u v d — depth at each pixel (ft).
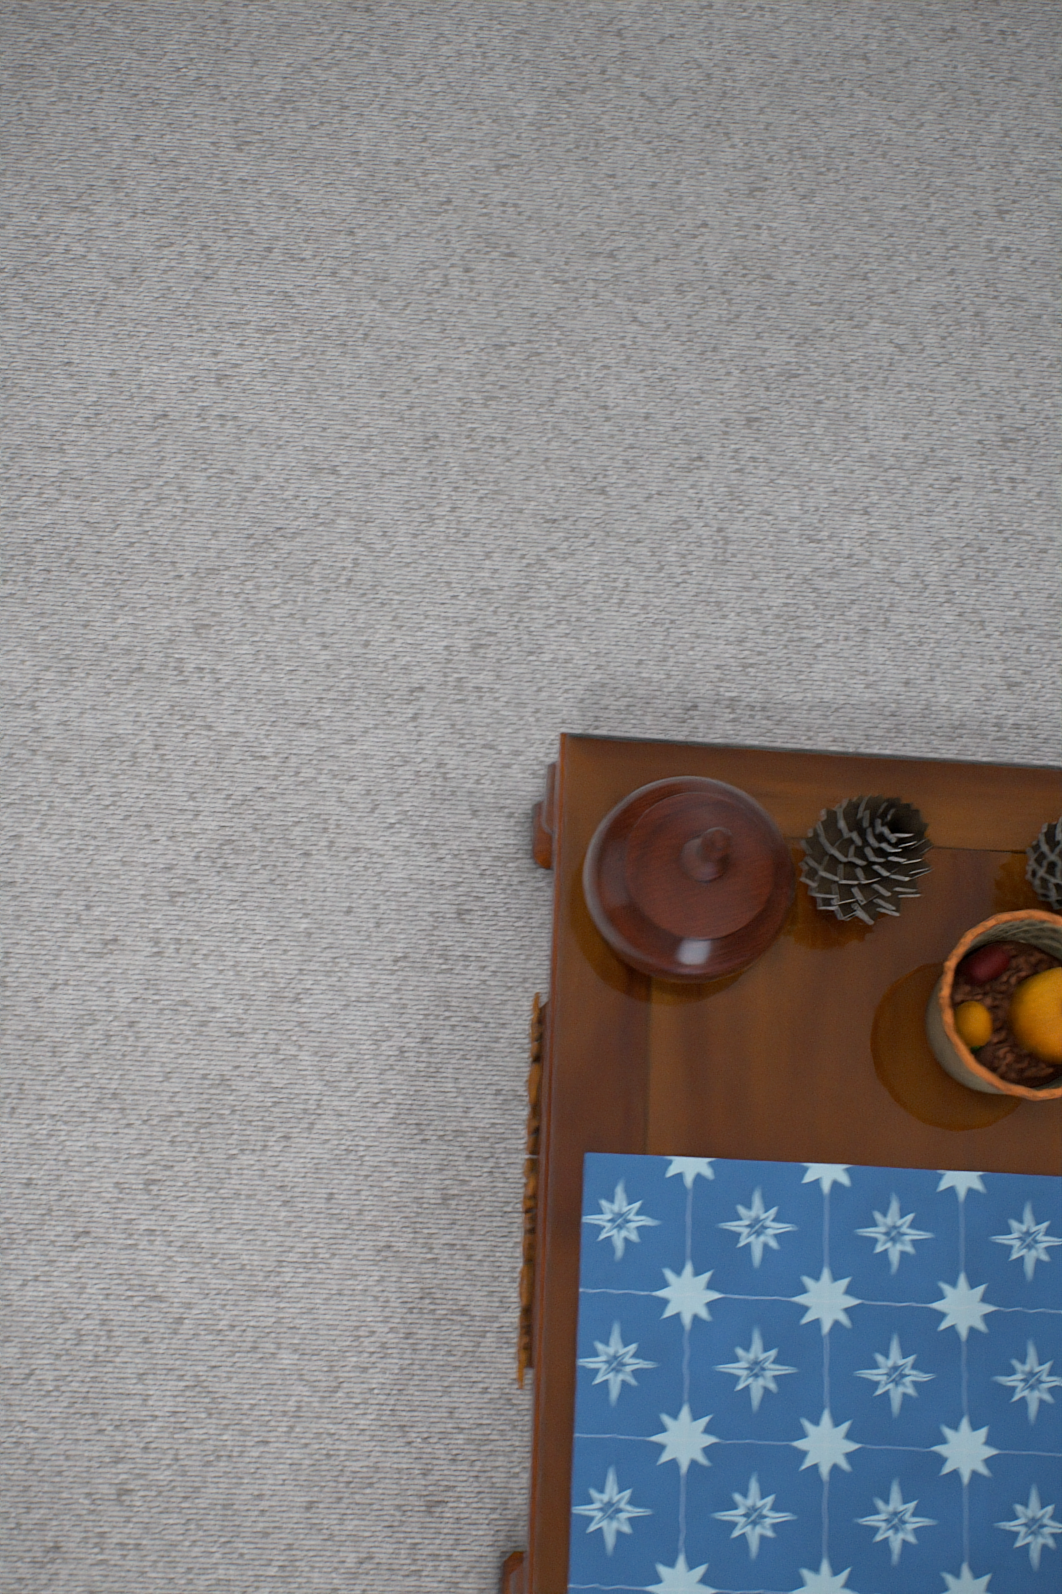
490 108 6.020
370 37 6.043
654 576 5.693
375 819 5.439
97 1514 4.934
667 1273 4.574
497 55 6.068
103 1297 5.063
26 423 5.630
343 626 5.568
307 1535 4.968
